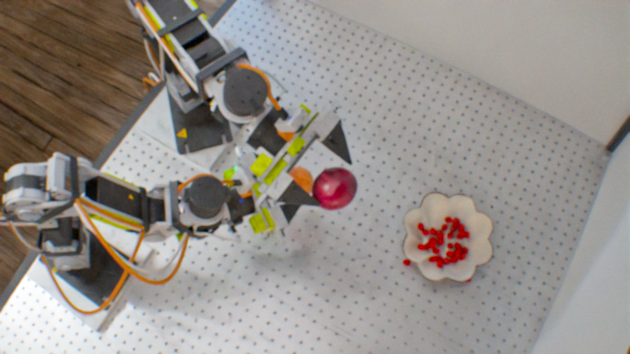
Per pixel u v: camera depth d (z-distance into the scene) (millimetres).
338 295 1178
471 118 1338
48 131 2448
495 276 1173
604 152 1273
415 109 1356
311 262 1212
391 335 1136
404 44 1438
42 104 2514
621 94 1122
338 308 1178
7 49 2682
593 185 1246
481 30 1237
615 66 1072
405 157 1304
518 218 1225
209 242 1242
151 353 1141
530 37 1163
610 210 1040
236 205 1058
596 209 1171
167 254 1235
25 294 1205
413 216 1204
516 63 1257
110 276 1190
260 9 1511
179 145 1317
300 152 919
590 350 738
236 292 1192
